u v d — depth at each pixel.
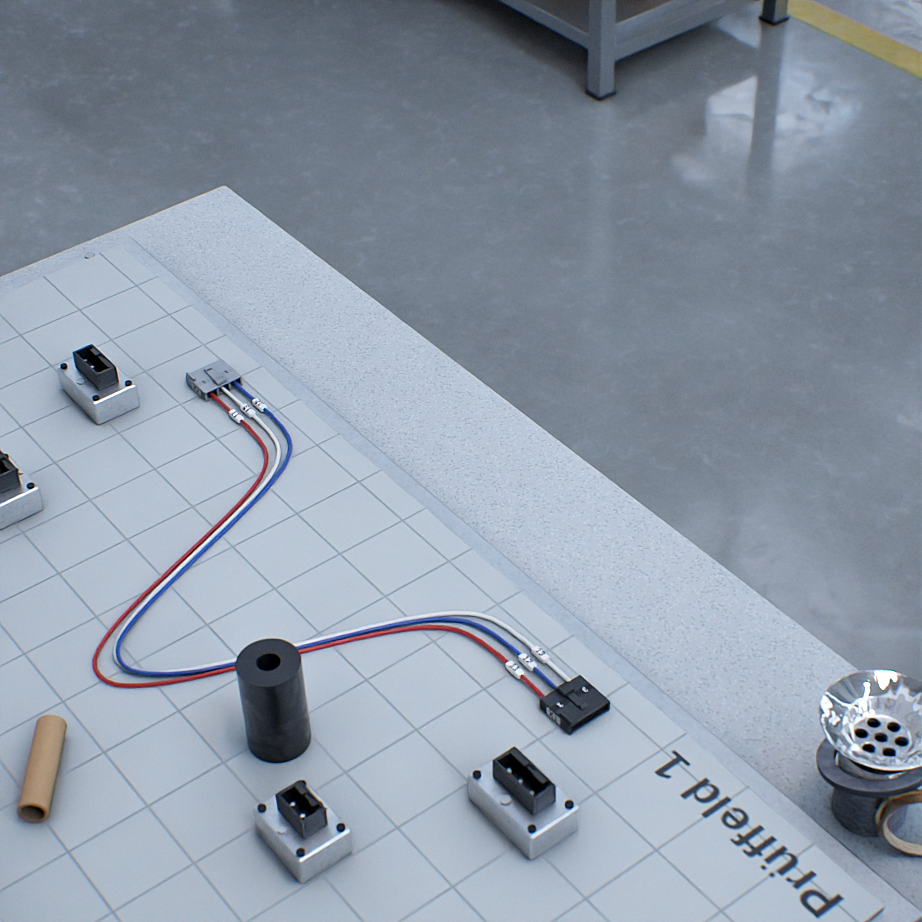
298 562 1.151
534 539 1.200
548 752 1.023
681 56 3.538
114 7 3.790
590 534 1.202
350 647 1.092
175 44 3.652
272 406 1.274
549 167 3.238
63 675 1.082
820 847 0.971
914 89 3.406
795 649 1.116
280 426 1.252
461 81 3.492
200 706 1.059
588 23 3.400
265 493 1.203
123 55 3.624
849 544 2.461
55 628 1.113
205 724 1.049
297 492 1.202
